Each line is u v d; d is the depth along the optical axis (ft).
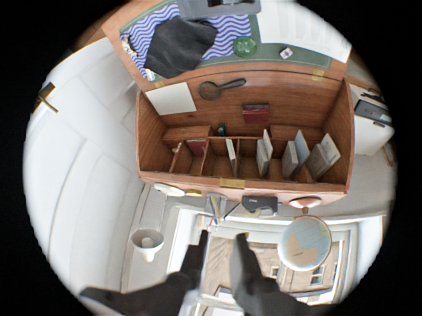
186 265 0.180
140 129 1.648
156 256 1.798
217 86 1.334
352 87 0.831
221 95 1.470
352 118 0.758
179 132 2.112
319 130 1.456
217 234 2.433
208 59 1.053
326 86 0.899
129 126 2.120
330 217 1.318
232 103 1.551
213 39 0.813
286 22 0.508
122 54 0.955
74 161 1.168
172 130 2.194
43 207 0.667
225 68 1.124
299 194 1.131
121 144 1.970
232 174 2.070
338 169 1.062
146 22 0.639
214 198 1.583
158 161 2.114
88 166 1.387
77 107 1.074
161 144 2.156
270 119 1.636
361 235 1.272
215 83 1.324
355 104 0.829
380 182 1.146
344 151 0.943
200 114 1.839
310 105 1.212
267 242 2.104
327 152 1.250
